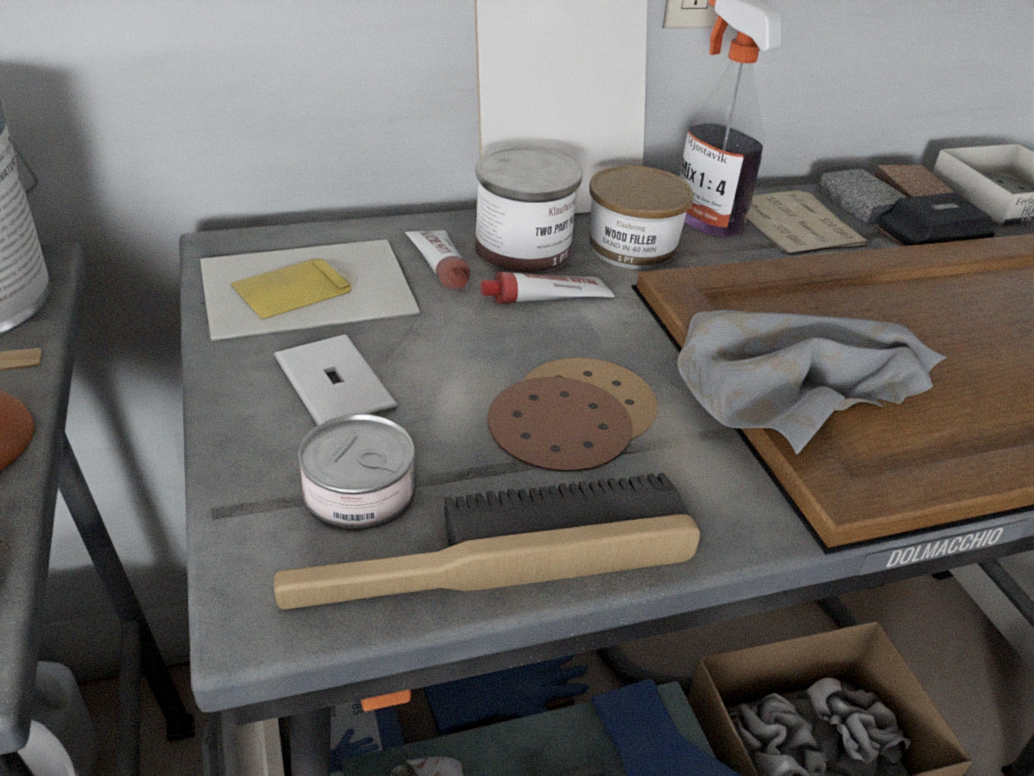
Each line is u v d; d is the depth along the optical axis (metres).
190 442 0.740
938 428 0.791
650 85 1.123
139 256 1.064
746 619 1.644
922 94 1.251
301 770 0.740
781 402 0.779
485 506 0.665
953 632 1.650
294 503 0.693
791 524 0.712
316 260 0.964
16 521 0.660
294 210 1.087
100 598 1.375
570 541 0.634
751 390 0.773
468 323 0.901
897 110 1.255
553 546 0.631
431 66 1.029
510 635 0.627
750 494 0.736
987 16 1.203
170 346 1.149
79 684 1.448
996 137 1.337
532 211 0.932
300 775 0.744
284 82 0.992
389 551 0.663
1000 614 1.555
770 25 0.933
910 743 1.327
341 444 0.691
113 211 1.022
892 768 1.318
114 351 1.130
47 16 0.884
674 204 0.974
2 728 0.538
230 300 0.898
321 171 1.067
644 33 1.042
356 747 1.325
